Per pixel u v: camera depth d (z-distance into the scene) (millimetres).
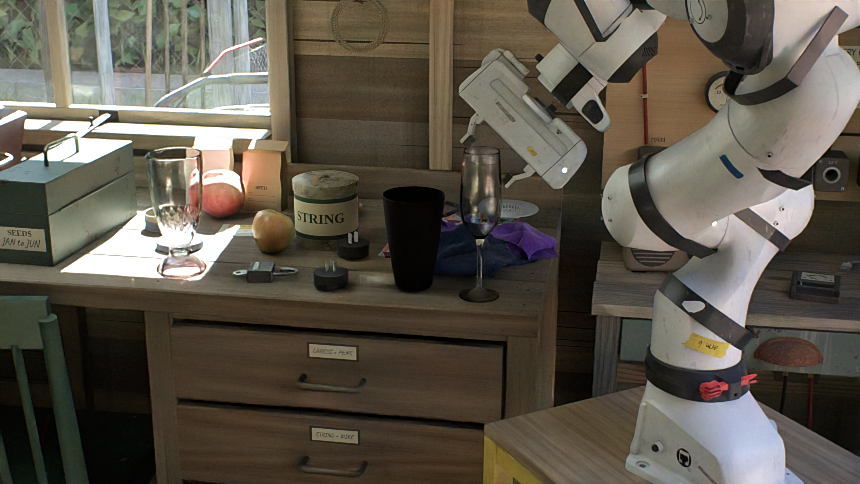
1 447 1741
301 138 2172
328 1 2084
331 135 2160
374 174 2112
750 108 1122
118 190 1946
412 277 1639
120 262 1775
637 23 1424
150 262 1776
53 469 1947
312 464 1710
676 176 1256
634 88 1988
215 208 1969
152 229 1926
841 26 1073
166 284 1681
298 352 1657
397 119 2130
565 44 1463
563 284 2173
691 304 1337
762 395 2174
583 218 2128
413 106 2117
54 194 1740
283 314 1637
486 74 1568
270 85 2111
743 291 1335
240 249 1840
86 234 1847
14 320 1631
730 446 1323
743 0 1018
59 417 1690
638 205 1278
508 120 1568
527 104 1561
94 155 1881
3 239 1756
